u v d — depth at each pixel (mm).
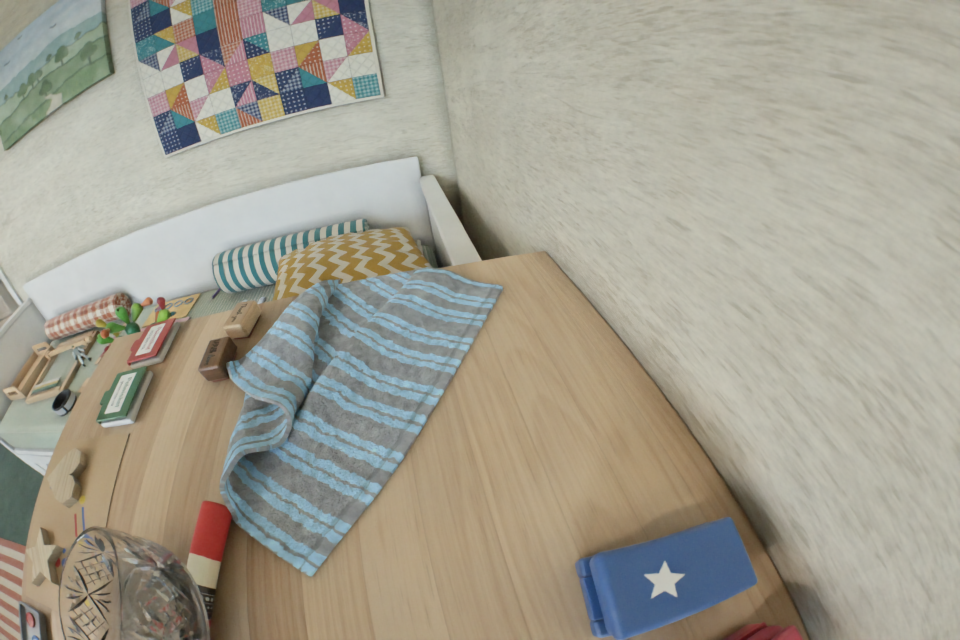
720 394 212
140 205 900
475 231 1043
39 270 863
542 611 156
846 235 103
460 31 570
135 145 764
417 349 355
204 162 890
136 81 626
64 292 938
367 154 1020
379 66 841
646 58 181
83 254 888
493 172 667
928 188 56
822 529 114
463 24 535
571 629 142
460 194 1144
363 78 844
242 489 229
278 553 188
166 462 251
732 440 202
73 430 271
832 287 117
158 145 797
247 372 330
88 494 202
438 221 757
